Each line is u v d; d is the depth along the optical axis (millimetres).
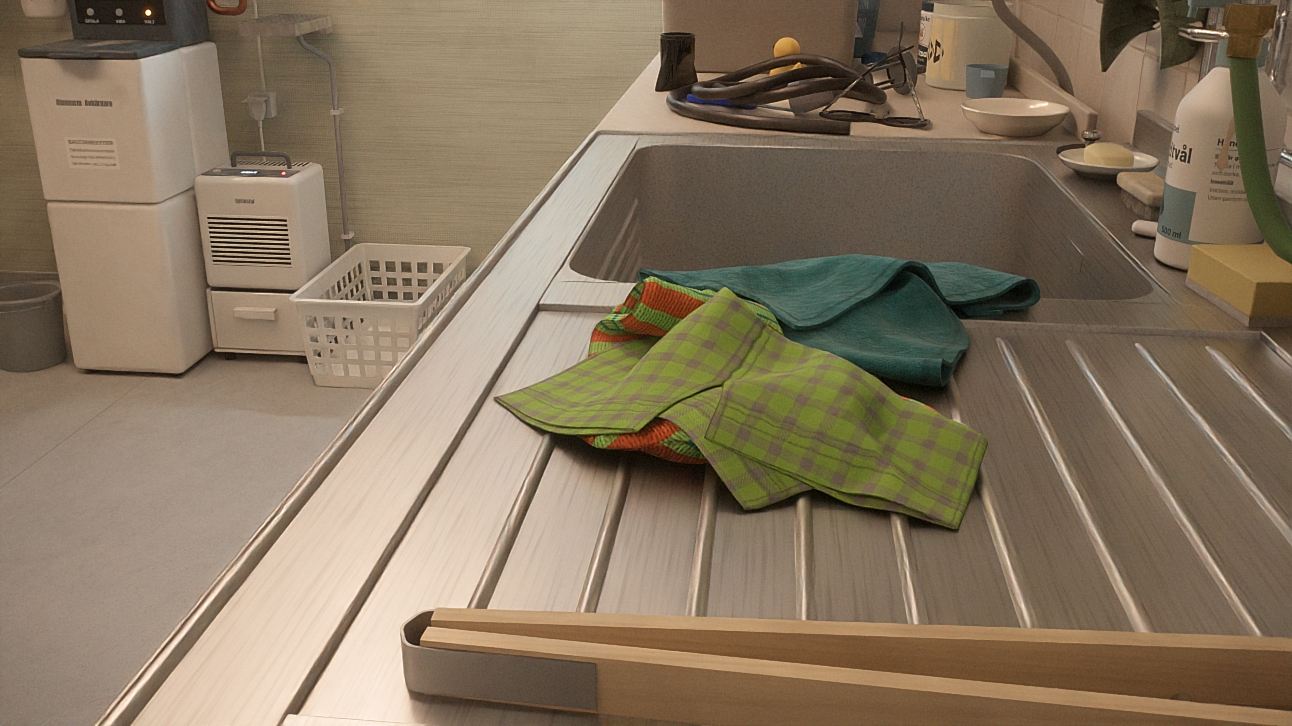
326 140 3326
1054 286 1109
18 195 3487
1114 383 676
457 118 3264
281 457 2627
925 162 1288
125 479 2523
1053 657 403
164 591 2115
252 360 3178
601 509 533
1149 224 950
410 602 461
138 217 2895
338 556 484
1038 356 716
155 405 2892
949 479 546
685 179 1322
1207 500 544
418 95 3253
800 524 515
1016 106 1435
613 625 409
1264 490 545
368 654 430
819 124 1365
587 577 474
